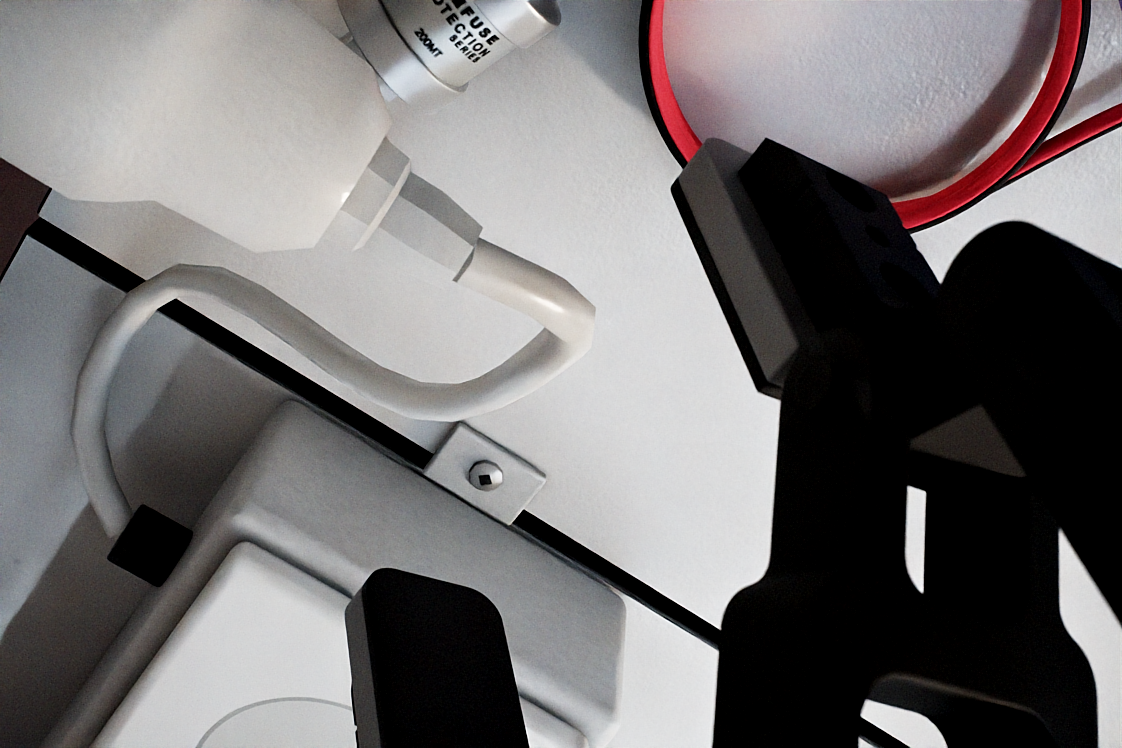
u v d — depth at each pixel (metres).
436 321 0.316
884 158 0.292
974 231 0.298
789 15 0.281
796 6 0.280
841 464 0.129
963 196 0.281
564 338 0.185
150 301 0.304
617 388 0.321
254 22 0.155
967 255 0.123
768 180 0.159
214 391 0.328
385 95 0.265
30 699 0.374
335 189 0.159
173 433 0.334
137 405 0.332
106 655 0.351
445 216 0.167
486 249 0.170
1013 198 0.295
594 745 0.309
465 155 0.298
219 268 0.295
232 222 0.160
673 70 0.287
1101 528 0.105
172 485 0.341
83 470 0.320
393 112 0.295
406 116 0.295
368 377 0.268
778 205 0.156
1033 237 0.118
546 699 0.304
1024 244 0.119
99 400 0.316
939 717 0.138
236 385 0.327
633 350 0.316
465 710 0.196
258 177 0.155
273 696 0.297
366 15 0.259
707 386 0.319
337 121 0.156
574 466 0.331
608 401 0.323
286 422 0.317
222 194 0.157
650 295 0.310
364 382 0.269
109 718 0.314
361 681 0.195
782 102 0.289
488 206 0.303
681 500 0.333
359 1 0.260
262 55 0.154
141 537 0.318
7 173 0.723
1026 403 0.114
